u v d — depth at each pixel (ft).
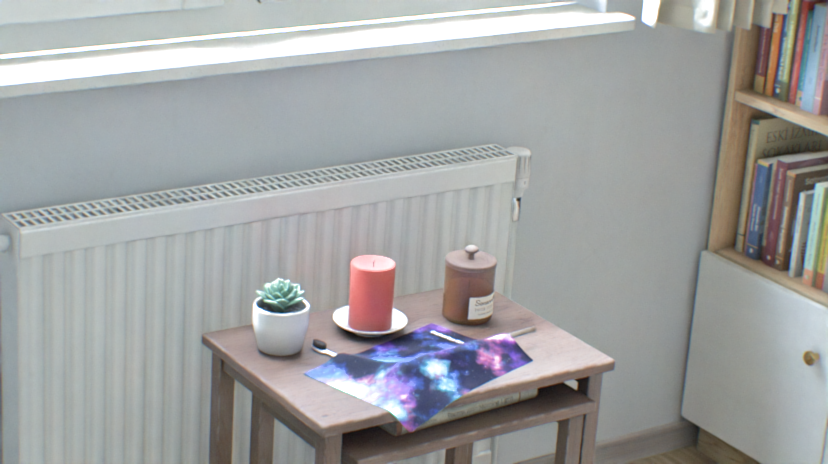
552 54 10.823
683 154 11.675
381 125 10.303
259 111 9.832
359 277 9.328
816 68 11.124
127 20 9.528
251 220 9.604
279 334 9.067
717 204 11.831
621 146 11.359
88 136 9.318
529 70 10.765
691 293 12.120
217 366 9.338
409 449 8.703
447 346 9.371
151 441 9.709
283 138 9.971
